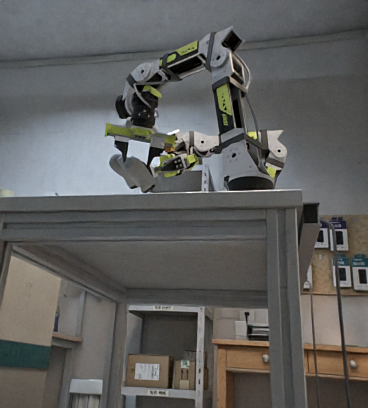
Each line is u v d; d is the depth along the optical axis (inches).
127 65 148.82
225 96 41.11
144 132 48.00
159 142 48.57
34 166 142.34
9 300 48.48
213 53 43.67
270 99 134.90
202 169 112.04
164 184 124.90
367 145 124.67
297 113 131.74
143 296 62.81
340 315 34.08
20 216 34.64
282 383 27.46
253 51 141.56
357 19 133.32
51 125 146.40
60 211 34.09
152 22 137.14
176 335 116.95
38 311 54.26
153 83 48.66
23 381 51.18
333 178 123.28
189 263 47.59
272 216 30.96
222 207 31.54
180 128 137.34
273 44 140.09
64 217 33.93
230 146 39.04
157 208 32.40
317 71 135.06
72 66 152.78
